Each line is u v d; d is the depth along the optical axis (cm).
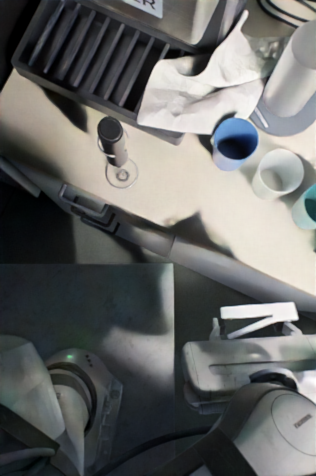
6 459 37.3
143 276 87.9
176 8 47.2
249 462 31.6
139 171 86.0
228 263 104.6
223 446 31.4
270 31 89.6
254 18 89.9
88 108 87.5
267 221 84.8
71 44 86.6
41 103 87.6
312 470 32.3
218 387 52.6
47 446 48.3
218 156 79.0
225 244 84.3
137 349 86.2
